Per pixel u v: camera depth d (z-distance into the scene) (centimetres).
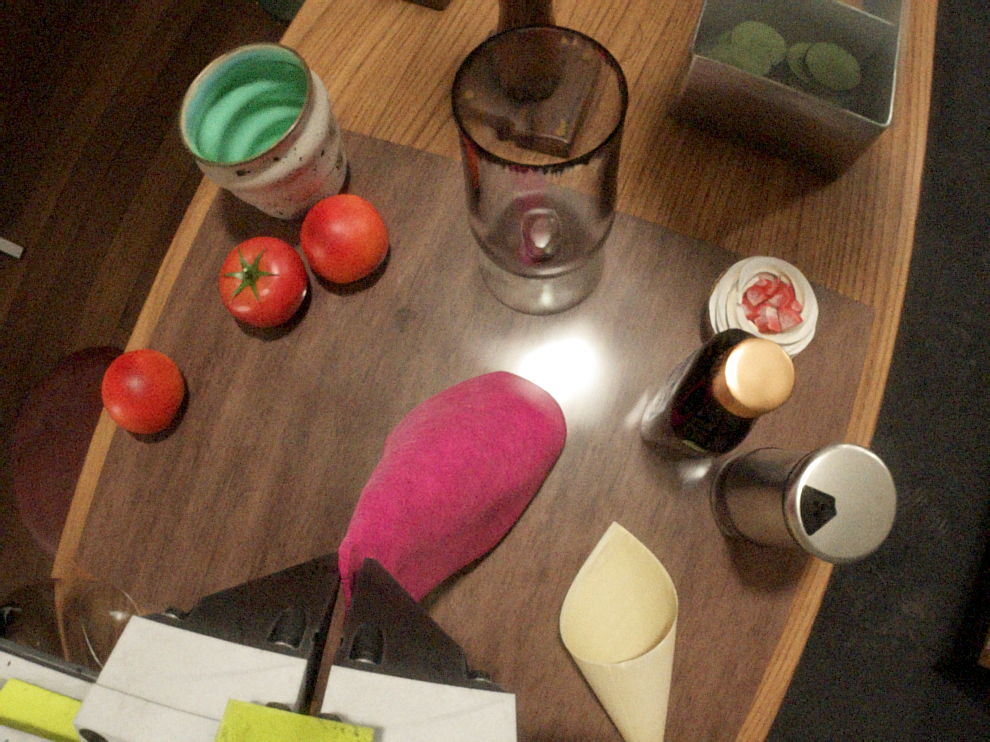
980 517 131.0
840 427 35.7
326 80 42.8
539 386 35.7
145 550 37.8
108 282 160.1
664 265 38.3
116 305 158.6
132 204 163.8
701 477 36.0
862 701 126.4
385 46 42.9
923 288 142.0
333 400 38.5
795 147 36.9
